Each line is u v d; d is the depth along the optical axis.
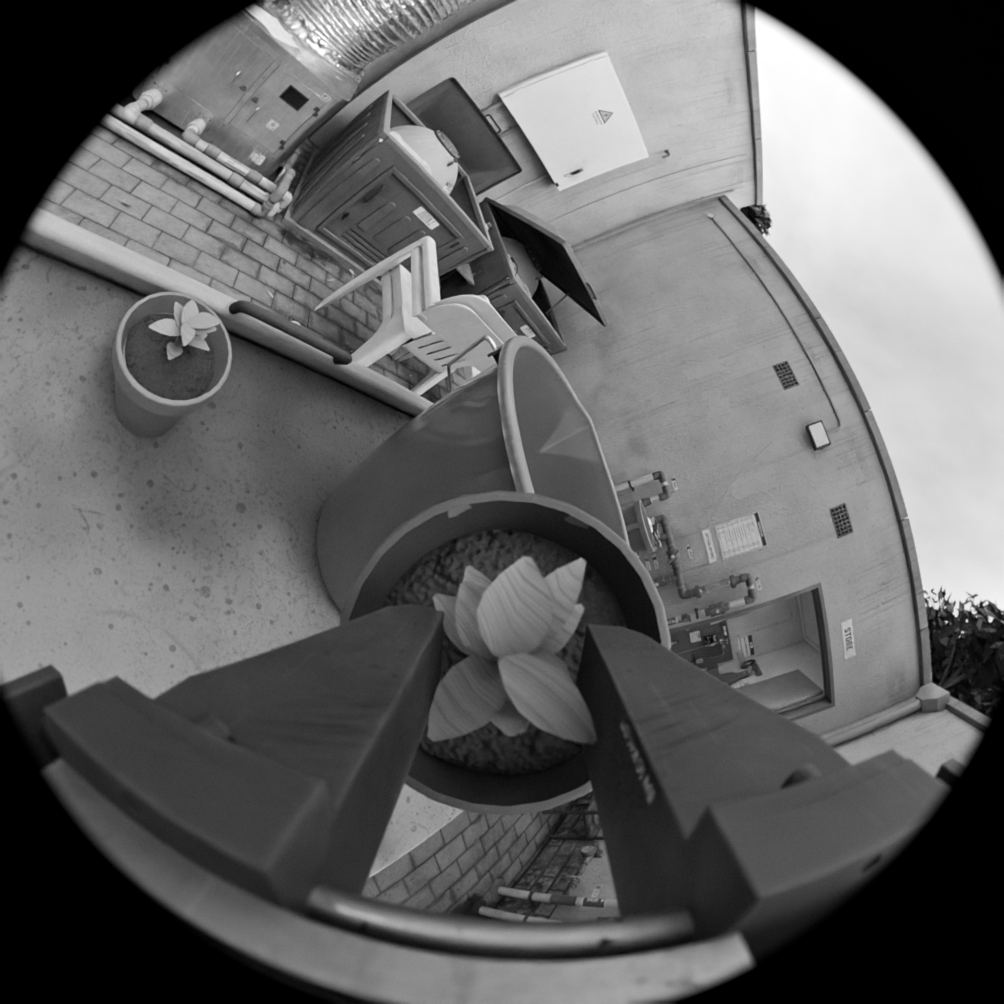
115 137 0.509
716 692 0.059
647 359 2.923
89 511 0.168
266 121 0.962
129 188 0.624
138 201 0.673
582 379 3.183
